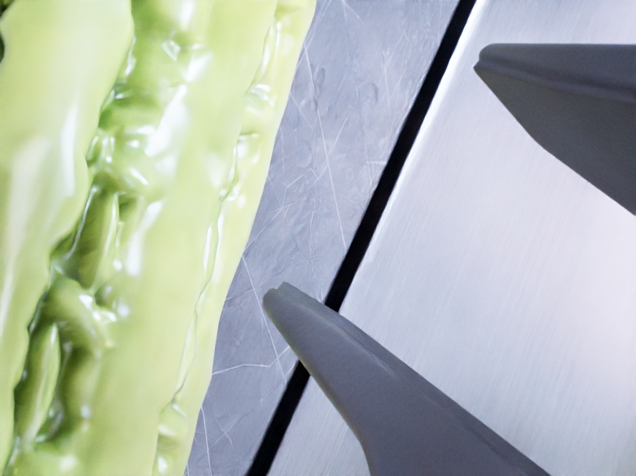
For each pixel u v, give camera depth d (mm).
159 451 241
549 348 387
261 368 385
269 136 254
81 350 228
